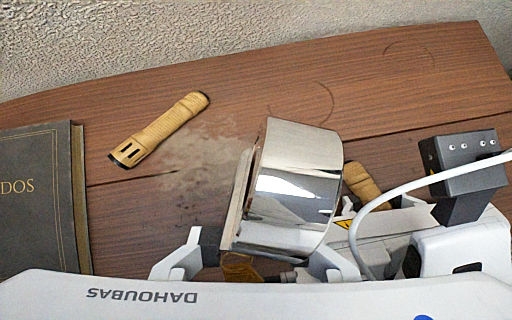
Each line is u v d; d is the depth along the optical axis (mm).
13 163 383
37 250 354
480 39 425
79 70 445
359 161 391
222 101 422
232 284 121
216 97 424
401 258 267
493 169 173
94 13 330
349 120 405
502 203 367
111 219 391
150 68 440
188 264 149
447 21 470
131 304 110
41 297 108
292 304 111
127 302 110
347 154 394
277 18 407
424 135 395
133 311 107
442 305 105
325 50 432
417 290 114
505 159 137
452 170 150
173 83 432
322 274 150
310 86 420
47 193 371
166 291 117
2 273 348
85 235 385
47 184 373
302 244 119
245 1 362
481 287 112
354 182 361
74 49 391
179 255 146
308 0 378
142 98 429
